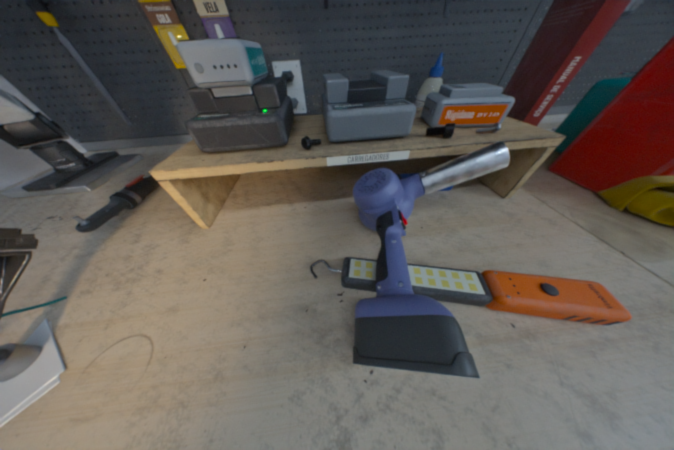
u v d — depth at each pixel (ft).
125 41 1.413
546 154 0.866
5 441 0.458
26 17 1.281
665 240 0.817
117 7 1.291
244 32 1.444
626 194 0.933
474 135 0.855
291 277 0.760
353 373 0.526
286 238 0.922
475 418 0.453
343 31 1.499
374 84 0.845
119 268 0.830
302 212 1.067
